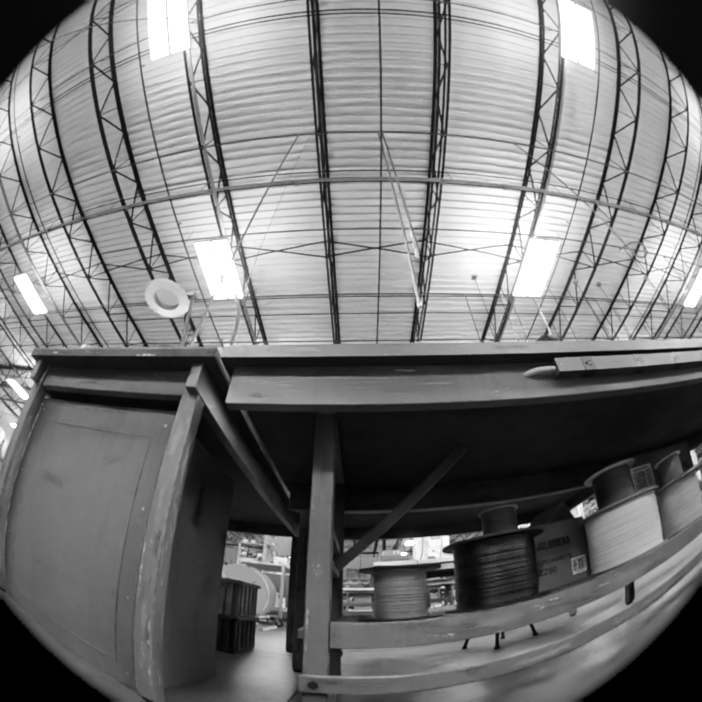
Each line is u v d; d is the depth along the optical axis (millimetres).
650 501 644
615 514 686
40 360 826
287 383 775
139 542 569
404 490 1375
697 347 736
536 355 769
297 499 1363
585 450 1219
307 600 569
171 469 642
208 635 723
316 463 787
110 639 384
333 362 795
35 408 761
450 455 1061
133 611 453
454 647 1396
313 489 743
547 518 953
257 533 1934
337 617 904
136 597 443
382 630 519
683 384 707
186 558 735
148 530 546
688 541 462
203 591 779
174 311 1156
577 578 758
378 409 743
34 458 674
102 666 309
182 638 585
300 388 765
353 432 1034
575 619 1185
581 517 908
